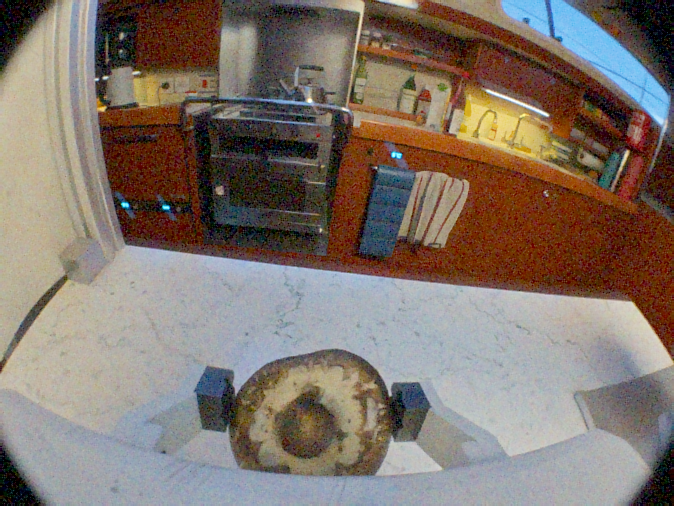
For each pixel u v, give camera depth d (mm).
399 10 978
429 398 90
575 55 915
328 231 1302
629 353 262
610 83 961
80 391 157
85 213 236
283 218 1258
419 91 1410
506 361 248
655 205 1567
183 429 73
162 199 1115
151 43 947
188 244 1261
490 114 1446
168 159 1010
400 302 301
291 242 1365
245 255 1306
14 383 132
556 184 1075
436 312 295
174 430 70
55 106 165
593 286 1510
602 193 1084
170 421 68
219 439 162
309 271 322
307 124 1017
